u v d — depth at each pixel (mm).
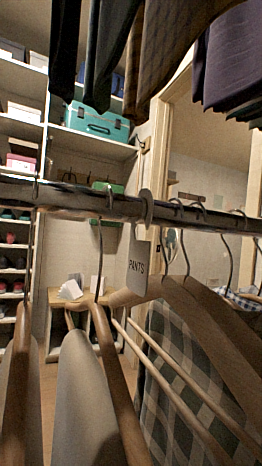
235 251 4281
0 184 193
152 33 349
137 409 519
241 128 2699
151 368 295
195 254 3890
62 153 1998
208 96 495
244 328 211
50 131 1668
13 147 1736
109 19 301
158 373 283
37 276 1965
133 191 1948
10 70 1550
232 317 223
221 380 319
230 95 441
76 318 1751
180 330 405
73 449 191
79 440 184
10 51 1505
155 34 340
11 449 119
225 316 230
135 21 456
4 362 259
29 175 1635
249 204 833
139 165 1728
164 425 424
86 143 1831
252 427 267
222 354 185
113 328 2018
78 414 203
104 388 221
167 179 1803
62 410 257
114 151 1949
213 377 335
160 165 1637
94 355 281
